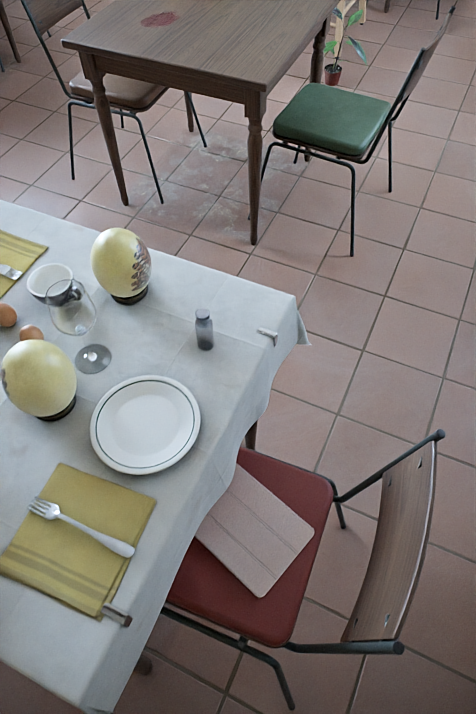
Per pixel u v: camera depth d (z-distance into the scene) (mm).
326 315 2052
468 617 1426
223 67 1698
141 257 1023
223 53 1753
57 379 863
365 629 778
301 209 2421
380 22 3517
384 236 2305
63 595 780
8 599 781
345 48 3315
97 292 1135
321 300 2098
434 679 1344
